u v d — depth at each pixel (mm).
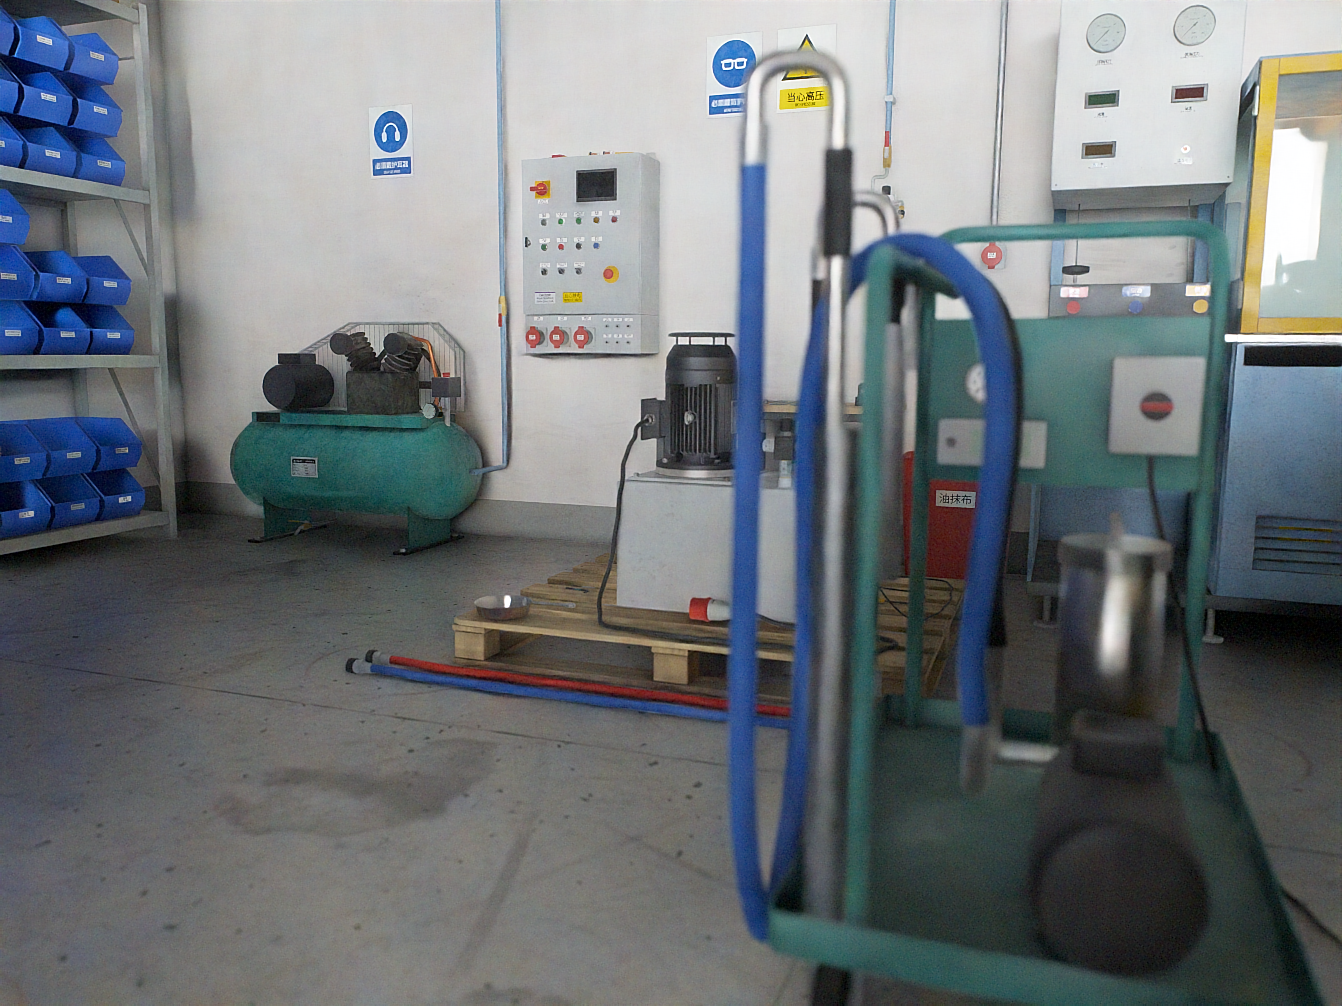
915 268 1193
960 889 1261
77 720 2322
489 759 2114
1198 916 989
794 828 1312
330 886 1609
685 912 1541
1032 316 3794
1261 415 2858
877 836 1398
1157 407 1523
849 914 1111
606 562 3541
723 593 2783
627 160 4019
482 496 4685
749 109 1096
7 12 4206
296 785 1982
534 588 3100
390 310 4728
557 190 4135
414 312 4686
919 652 1786
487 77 4418
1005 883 1276
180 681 2599
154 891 1591
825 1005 1157
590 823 1830
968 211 3824
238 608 3336
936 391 1713
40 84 4043
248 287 4984
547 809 1885
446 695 2506
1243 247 2832
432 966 1402
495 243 4503
